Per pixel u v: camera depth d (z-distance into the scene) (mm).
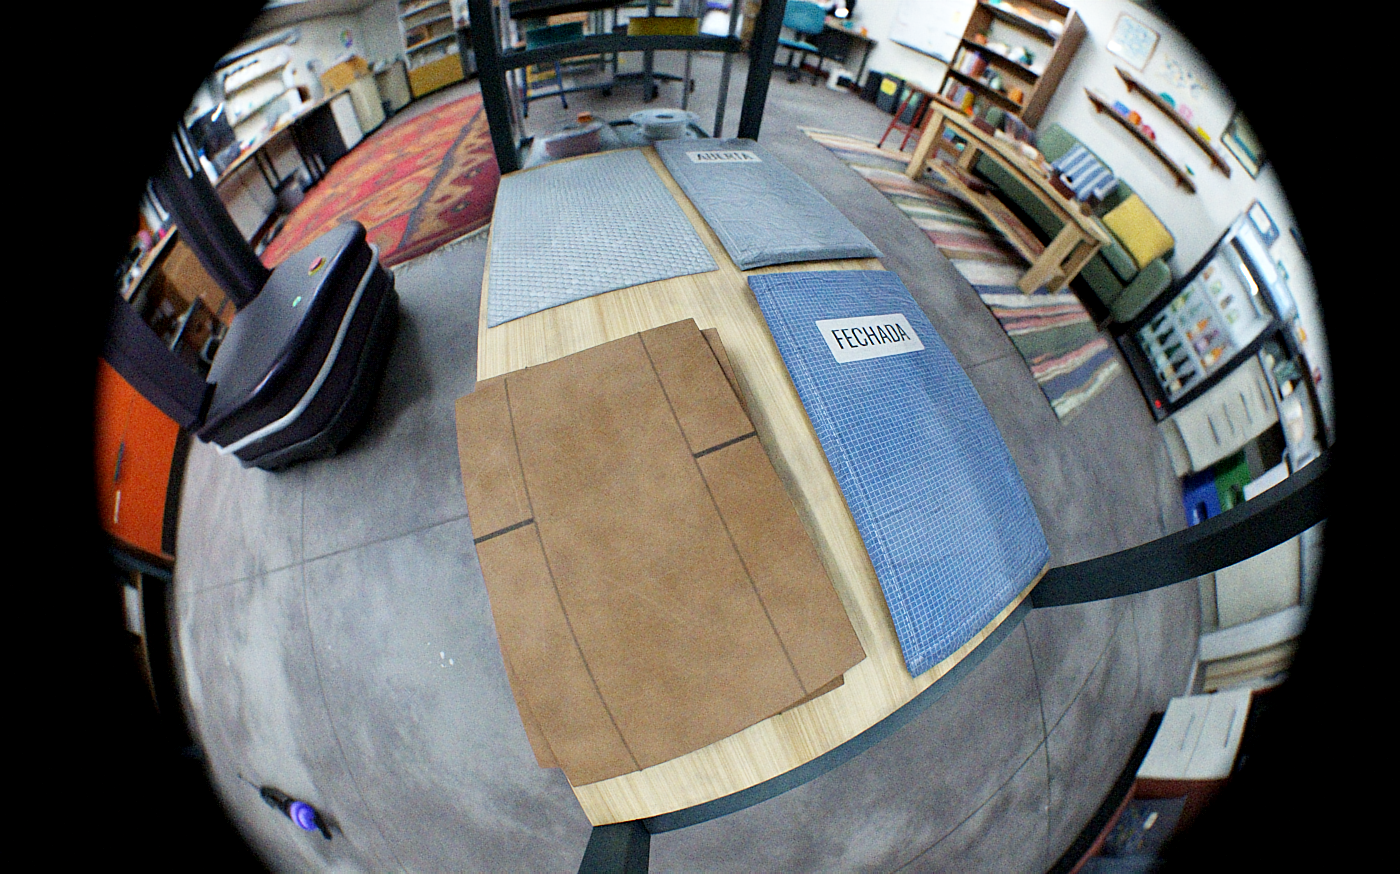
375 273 470
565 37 393
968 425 358
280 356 249
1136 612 489
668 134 737
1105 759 281
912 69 1776
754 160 574
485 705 355
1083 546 566
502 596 205
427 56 1638
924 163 1157
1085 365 888
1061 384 788
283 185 727
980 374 728
